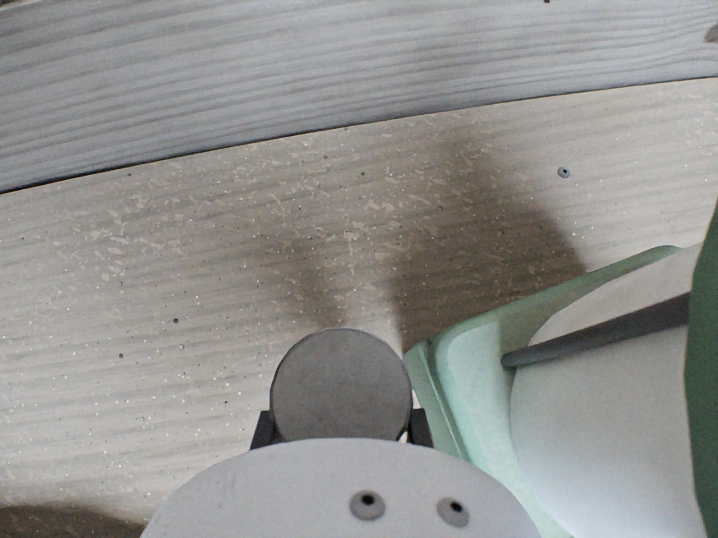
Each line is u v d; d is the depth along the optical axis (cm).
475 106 25.6
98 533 17.2
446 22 18.9
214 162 22.6
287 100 21.8
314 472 6.5
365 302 20.5
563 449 9.2
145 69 17.8
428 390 15.6
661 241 21.7
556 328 11.5
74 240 21.2
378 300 20.5
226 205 21.9
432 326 20.2
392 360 10.5
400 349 19.9
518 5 18.7
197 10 15.8
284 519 5.7
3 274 20.5
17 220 21.4
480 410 12.8
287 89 21.0
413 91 23.2
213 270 20.8
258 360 19.6
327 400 10.1
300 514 5.7
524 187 22.5
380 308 20.4
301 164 22.7
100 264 20.8
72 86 17.6
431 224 21.8
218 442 18.5
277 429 9.9
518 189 22.5
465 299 20.6
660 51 23.5
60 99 18.1
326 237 21.4
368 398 10.1
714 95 24.8
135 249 21.1
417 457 7.1
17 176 22.3
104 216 21.6
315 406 10.1
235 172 22.4
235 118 22.2
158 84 18.8
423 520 5.8
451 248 21.4
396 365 10.4
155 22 15.8
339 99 22.6
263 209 21.8
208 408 18.9
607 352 8.3
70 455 18.1
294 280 20.8
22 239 21.1
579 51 22.4
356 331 10.8
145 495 17.7
